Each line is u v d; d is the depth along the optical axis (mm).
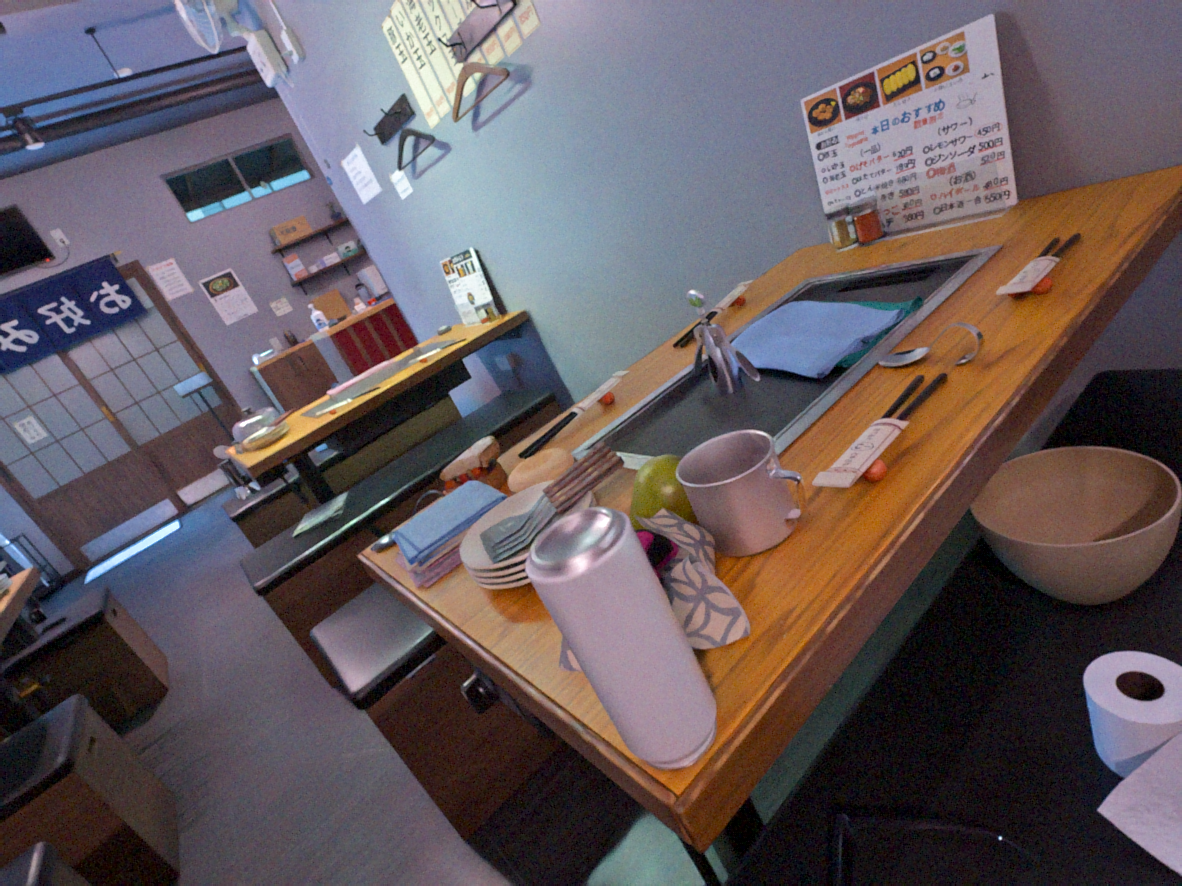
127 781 1637
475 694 681
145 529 5495
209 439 5778
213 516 5016
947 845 543
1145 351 1108
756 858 603
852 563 492
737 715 413
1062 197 1033
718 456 605
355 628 1357
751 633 472
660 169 1683
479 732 1292
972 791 572
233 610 3005
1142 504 690
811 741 1166
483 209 2427
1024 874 503
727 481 519
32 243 4867
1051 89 1009
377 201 3086
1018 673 651
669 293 1920
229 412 5846
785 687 420
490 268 2634
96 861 1458
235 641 2674
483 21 1844
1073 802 532
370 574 941
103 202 5177
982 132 1080
